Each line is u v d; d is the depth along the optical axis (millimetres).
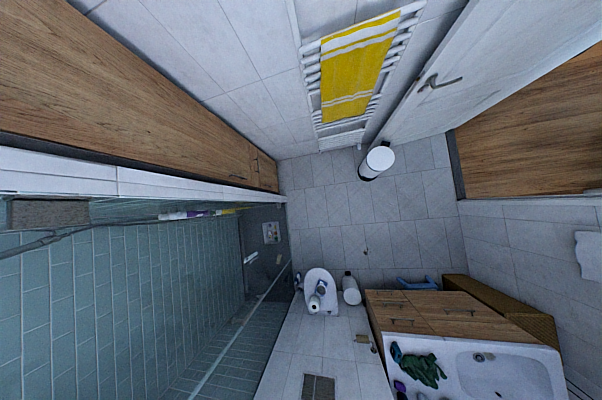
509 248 1109
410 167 1630
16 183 269
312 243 1875
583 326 810
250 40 575
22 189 273
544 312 961
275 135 1325
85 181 346
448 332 879
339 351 1056
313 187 1890
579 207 773
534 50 670
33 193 283
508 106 1440
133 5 448
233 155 1029
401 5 523
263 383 914
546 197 909
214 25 517
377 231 1694
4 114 297
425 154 1598
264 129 1208
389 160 1292
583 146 1307
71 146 377
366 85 735
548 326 906
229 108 925
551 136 1359
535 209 940
